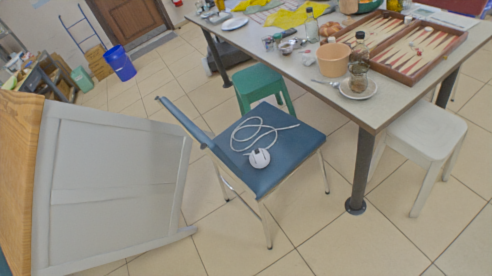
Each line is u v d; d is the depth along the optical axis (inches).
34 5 112.65
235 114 77.52
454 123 32.75
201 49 121.82
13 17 110.41
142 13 152.06
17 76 81.11
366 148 31.45
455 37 27.94
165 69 118.90
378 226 42.20
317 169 55.09
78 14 127.64
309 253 43.24
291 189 53.74
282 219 49.62
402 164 48.81
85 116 28.42
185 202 60.11
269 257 45.04
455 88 51.11
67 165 27.46
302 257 43.21
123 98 112.28
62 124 26.21
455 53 26.33
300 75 32.56
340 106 26.49
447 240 35.72
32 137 22.88
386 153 51.87
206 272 46.55
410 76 25.73
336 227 44.89
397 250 38.10
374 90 25.58
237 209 54.48
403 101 24.07
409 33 31.53
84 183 29.78
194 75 104.33
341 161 54.44
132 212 37.44
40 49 126.89
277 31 44.12
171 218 45.39
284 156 37.03
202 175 64.49
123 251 36.43
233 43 46.78
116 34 151.90
